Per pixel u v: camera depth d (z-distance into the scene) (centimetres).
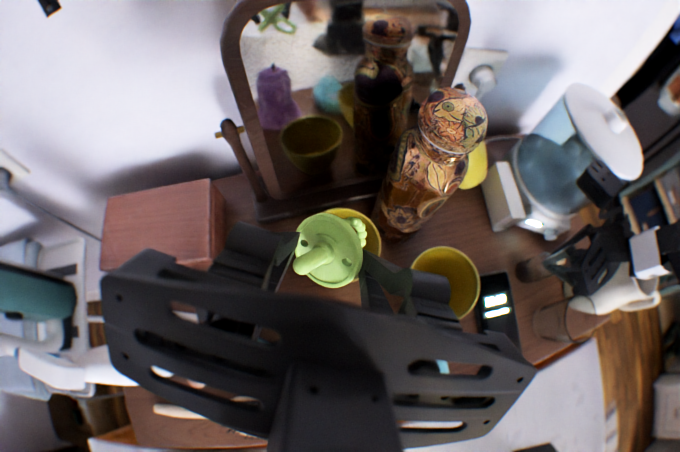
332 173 39.8
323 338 7.3
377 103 30.0
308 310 7.0
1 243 44.0
